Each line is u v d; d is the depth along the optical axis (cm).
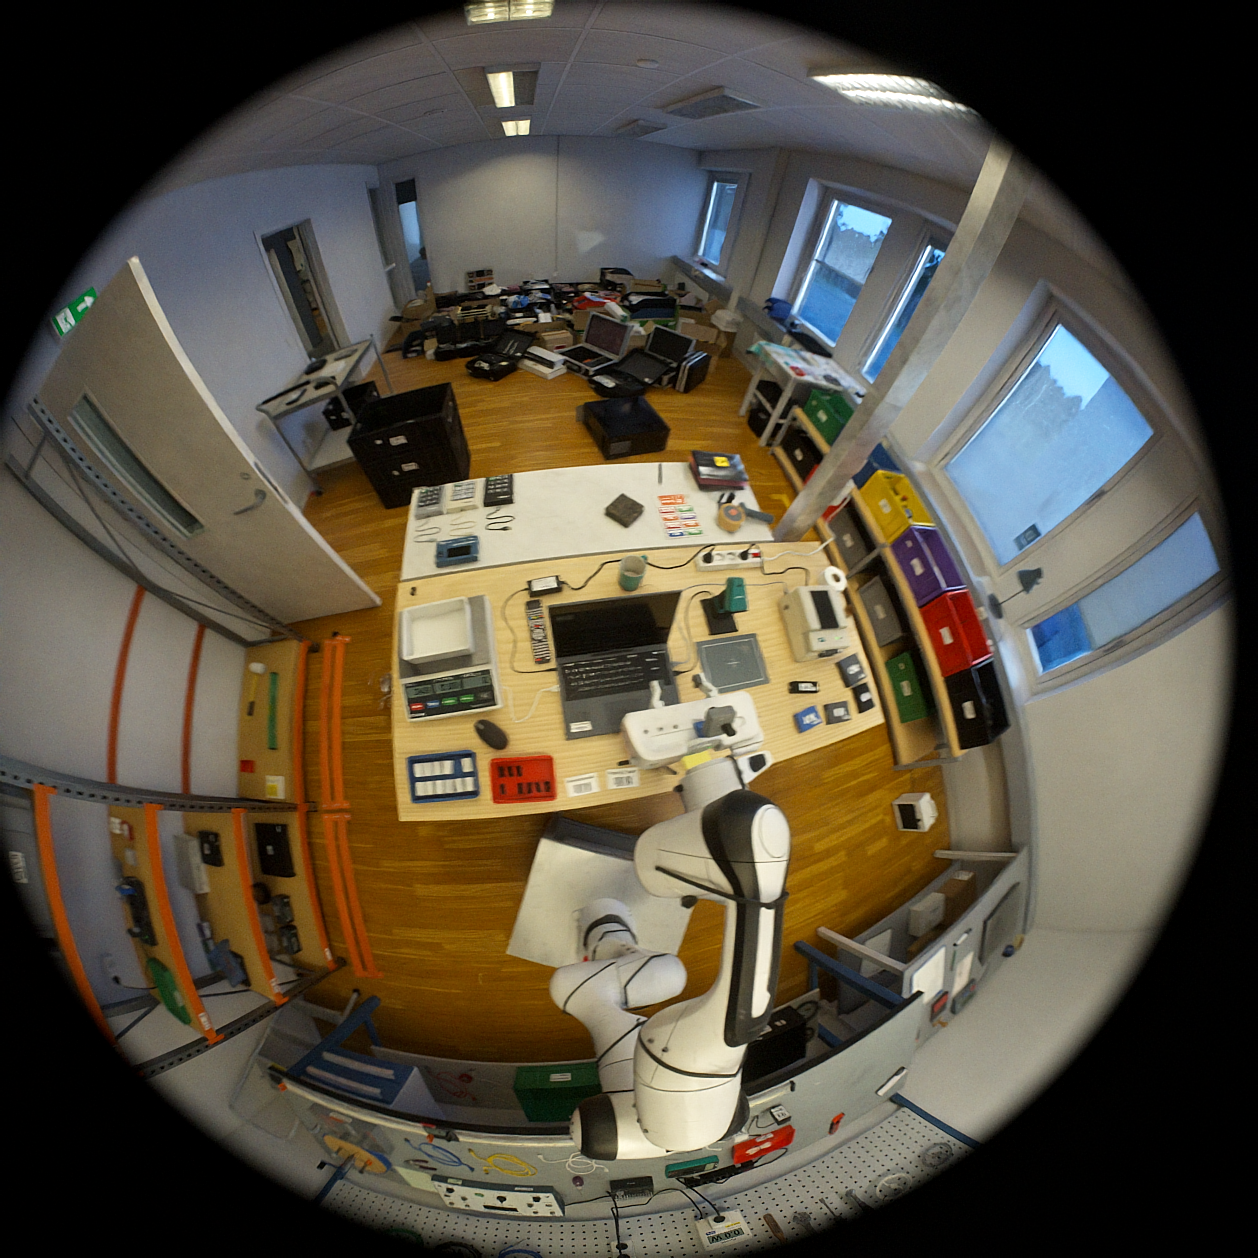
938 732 168.6
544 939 73.7
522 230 289.8
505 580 110.3
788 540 131.0
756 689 101.6
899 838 145.9
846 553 200.6
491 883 135.5
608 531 119.6
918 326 42.3
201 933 49.7
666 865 30.5
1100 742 46.6
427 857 137.1
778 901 22.4
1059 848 55.4
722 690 100.8
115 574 53.4
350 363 162.4
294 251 305.7
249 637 151.1
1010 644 116.7
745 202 196.6
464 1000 107.4
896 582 156.2
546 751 92.0
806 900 135.0
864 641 193.8
